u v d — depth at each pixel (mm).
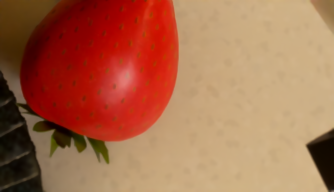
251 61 145
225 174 142
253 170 142
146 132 143
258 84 144
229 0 147
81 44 122
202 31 146
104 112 123
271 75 144
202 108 144
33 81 126
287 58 145
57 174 142
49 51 124
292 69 145
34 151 137
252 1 147
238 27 146
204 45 146
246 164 142
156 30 123
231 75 145
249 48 145
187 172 142
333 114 143
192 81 145
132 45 122
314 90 144
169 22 126
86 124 124
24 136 135
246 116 143
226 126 143
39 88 125
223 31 146
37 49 126
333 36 145
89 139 133
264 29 146
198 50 146
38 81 125
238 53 145
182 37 146
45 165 143
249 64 145
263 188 141
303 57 145
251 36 146
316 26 146
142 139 143
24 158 134
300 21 146
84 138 133
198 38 146
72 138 143
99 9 123
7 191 133
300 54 145
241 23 146
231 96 144
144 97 124
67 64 122
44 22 128
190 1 147
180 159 142
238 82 144
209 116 143
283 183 141
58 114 125
